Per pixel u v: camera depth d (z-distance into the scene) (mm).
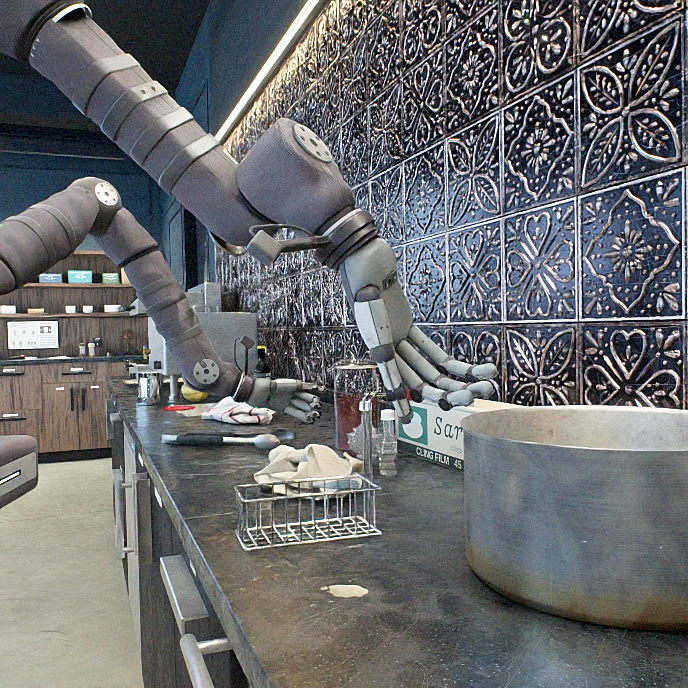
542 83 1162
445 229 1485
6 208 6038
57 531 3806
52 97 5030
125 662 2280
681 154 903
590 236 1068
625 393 1009
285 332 2678
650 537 531
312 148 599
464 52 1396
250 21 3041
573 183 1101
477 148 1360
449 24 1441
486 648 515
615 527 538
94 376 5895
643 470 530
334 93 2097
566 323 1124
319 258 616
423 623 561
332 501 961
